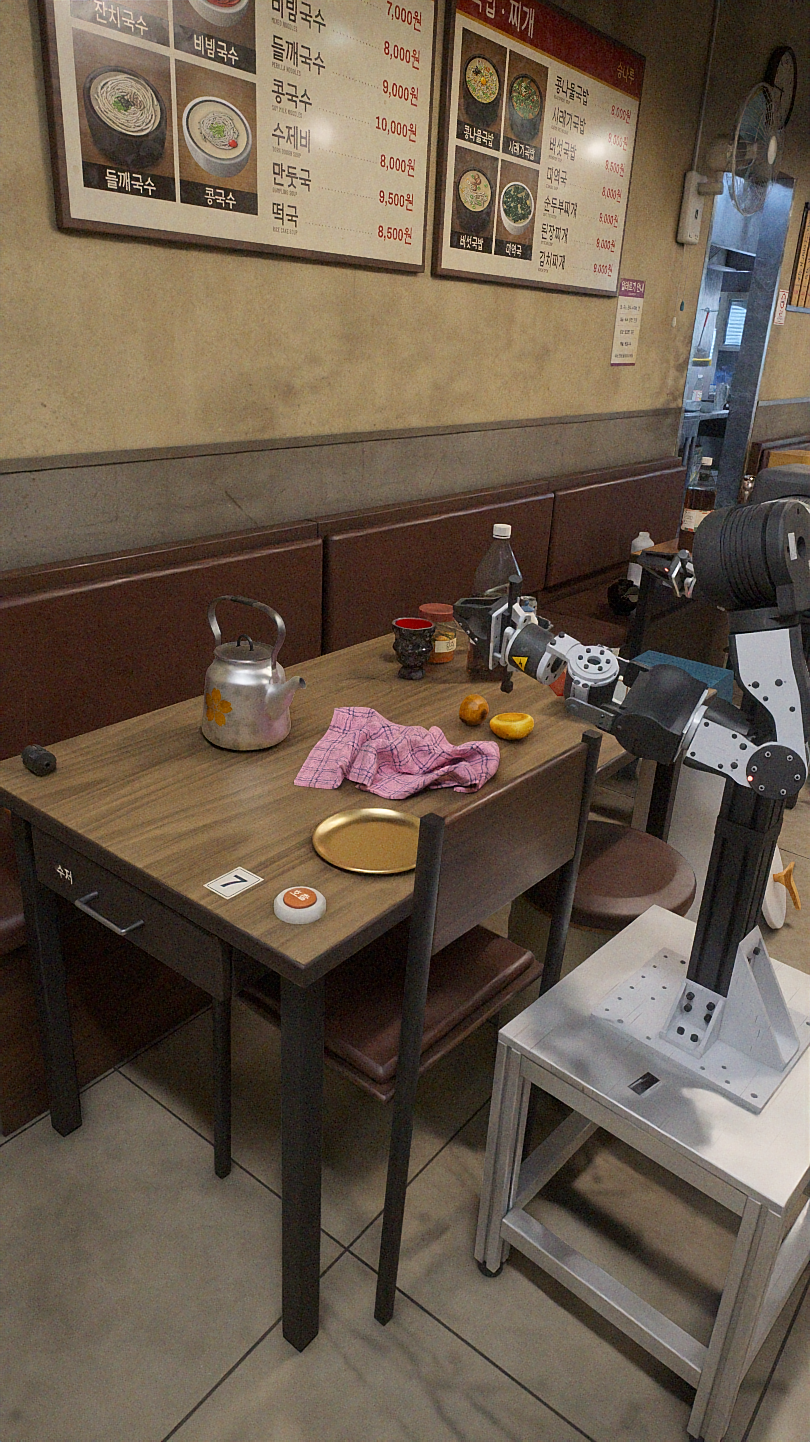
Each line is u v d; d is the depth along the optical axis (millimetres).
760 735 1018
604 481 3513
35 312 1707
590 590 3668
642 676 1036
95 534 1931
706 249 3840
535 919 1731
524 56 2563
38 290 1700
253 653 1489
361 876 1190
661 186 3407
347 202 2201
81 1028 1737
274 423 2240
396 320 2480
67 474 1843
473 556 2919
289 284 2159
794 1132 1156
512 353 2948
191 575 2045
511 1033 1294
